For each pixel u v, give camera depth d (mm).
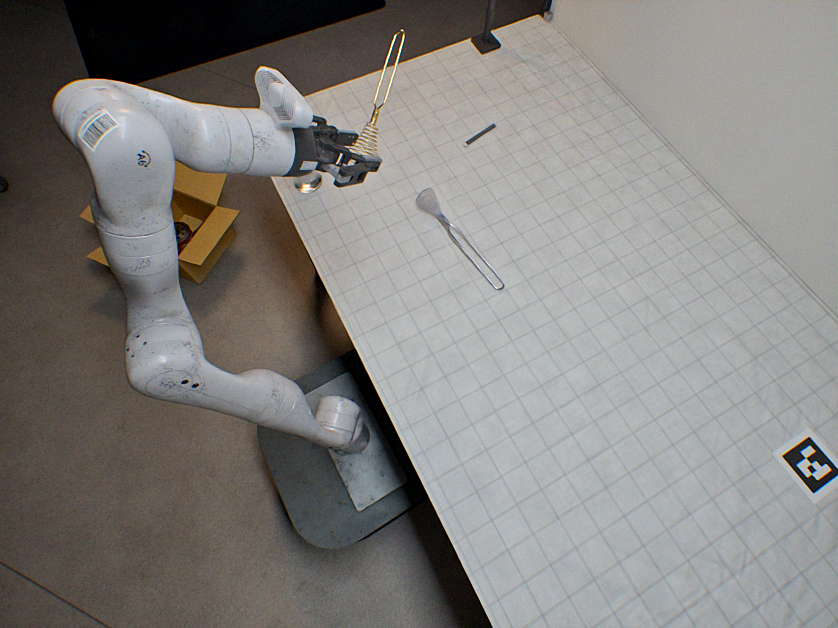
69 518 1405
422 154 1046
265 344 1646
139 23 2301
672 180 1033
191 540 1388
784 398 834
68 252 1778
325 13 2371
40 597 1322
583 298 906
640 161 1053
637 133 1088
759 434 806
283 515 1421
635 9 1005
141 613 1311
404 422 799
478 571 710
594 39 1143
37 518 1403
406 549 1391
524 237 961
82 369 1593
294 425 800
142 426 1520
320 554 1380
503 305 896
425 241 951
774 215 926
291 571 1361
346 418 929
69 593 1327
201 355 609
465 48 1194
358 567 1369
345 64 2240
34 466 1463
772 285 929
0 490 1432
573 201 1003
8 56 2198
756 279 934
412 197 996
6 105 2074
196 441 1504
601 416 812
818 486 774
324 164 570
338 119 1083
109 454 1482
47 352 1615
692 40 921
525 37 1217
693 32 912
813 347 876
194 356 594
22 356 1607
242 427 1526
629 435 800
